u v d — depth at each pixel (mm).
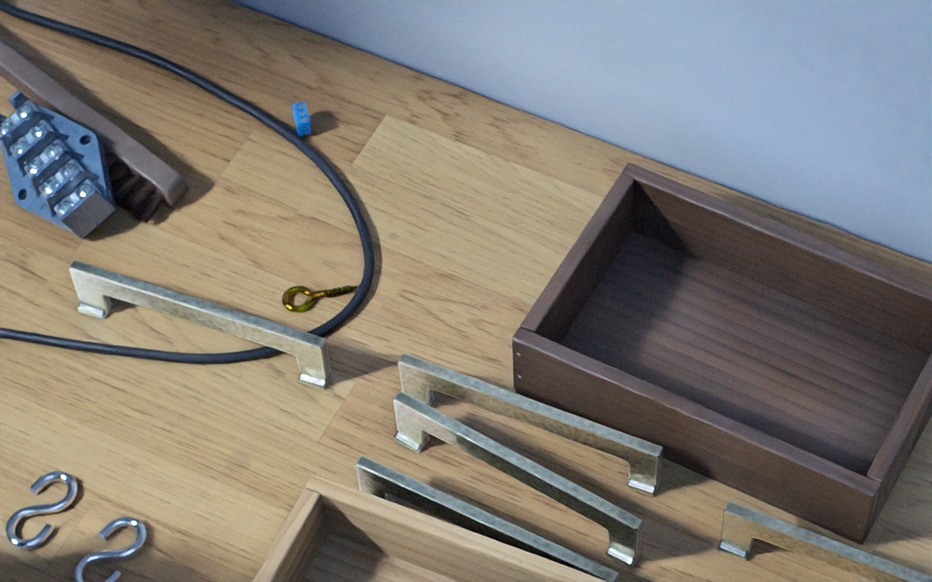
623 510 1050
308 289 1152
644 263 1162
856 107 1103
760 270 1146
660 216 1150
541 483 1063
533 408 1079
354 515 1047
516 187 1194
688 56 1128
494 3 1162
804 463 1047
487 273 1164
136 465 1100
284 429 1112
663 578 1071
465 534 1030
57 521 1082
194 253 1167
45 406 1117
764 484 1078
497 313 1151
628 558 1072
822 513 1074
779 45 1091
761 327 1143
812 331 1142
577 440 1085
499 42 1187
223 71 1232
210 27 1249
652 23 1119
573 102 1201
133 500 1089
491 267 1166
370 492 1079
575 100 1199
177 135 1208
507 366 1134
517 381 1113
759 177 1182
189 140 1207
